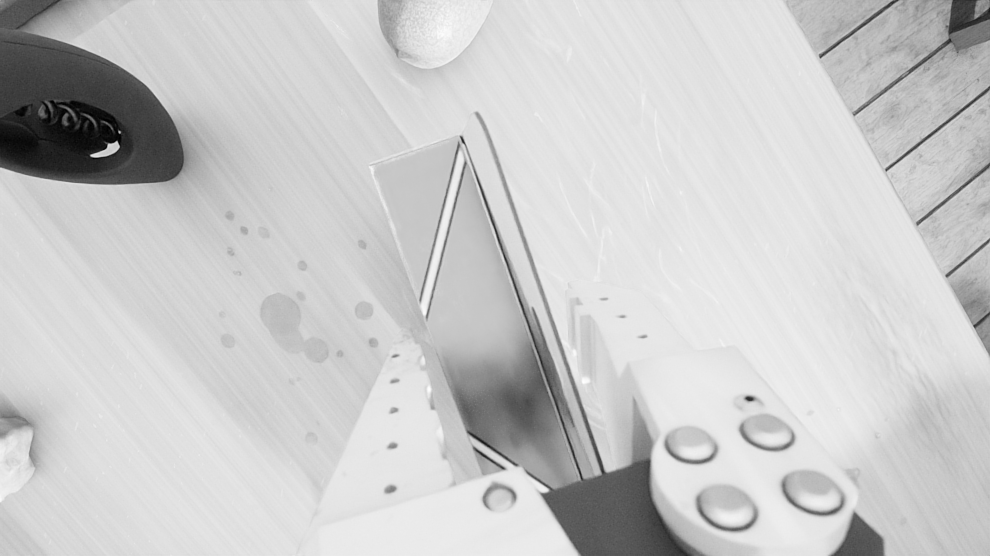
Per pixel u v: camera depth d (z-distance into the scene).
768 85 0.256
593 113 0.247
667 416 0.077
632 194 0.251
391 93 0.235
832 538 0.059
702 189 0.255
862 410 0.274
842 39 1.227
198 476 0.235
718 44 0.252
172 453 0.233
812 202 0.263
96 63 0.154
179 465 0.233
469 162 0.121
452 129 0.239
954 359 0.279
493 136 0.242
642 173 0.251
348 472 0.089
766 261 0.262
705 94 0.253
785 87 0.258
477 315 0.124
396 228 0.120
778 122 0.258
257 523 0.239
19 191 0.218
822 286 0.267
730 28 0.252
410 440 0.094
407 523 0.070
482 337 0.124
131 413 0.229
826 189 0.264
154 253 0.227
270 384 0.236
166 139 0.197
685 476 0.067
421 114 0.237
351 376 0.240
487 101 0.240
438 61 0.213
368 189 0.236
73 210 0.221
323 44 0.230
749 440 0.071
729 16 0.252
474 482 0.075
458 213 0.122
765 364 0.265
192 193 0.227
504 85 0.241
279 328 0.235
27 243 0.220
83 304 0.224
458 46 0.208
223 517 0.237
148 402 0.230
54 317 0.223
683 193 0.254
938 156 1.274
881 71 1.241
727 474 0.067
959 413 0.282
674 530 0.065
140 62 0.221
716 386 0.081
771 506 0.062
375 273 0.239
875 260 0.270
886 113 1.249
